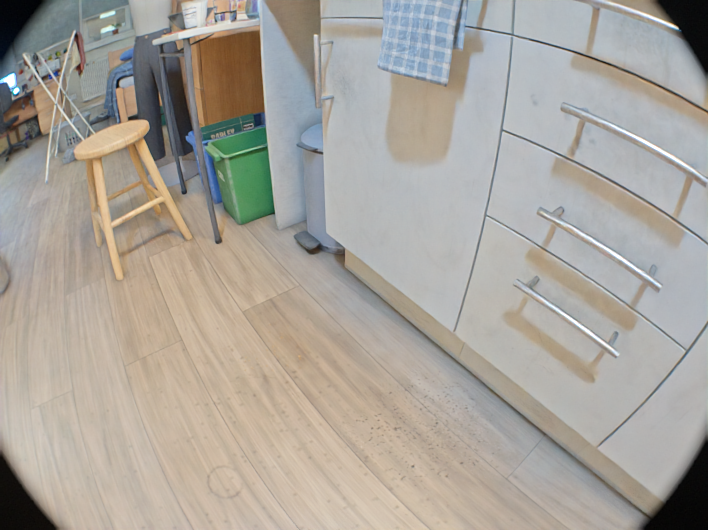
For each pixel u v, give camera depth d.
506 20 0.370
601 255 0.401
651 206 0.315
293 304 1.010
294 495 0.586
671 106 0.242
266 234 1.280
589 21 0.278
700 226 0.258
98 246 1.228
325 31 0.672
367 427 0.717
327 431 0.708
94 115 3.513
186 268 1.129
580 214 0.411
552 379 0.540
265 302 1.015
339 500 0.581
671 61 0.214
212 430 0.691
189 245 1.231
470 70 0.459
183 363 0.832
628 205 0.344
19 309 0.916
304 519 0.544
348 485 0.608
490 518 0.524
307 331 0.933
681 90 0.220
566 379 0.512
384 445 0.681
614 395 0.430
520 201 0.488
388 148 0.679
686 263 0.288
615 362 0.419
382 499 0.582
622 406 0.418
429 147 0.594
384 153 0.694
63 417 0.637
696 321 0.285
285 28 0.906
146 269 1.122
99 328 0.897
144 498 0.528
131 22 3.839
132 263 1.147
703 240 0.262
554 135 0.399
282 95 1.032
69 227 1.359
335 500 0.581
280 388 0.793
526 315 0.552
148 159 1.044
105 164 1.972
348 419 0.733
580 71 0.325
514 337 0.590
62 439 0.585
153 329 0.914
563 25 0.310
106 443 0.614
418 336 0.919
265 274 1.110
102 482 0.530
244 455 0.651
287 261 1.161
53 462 0.524
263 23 0.858
